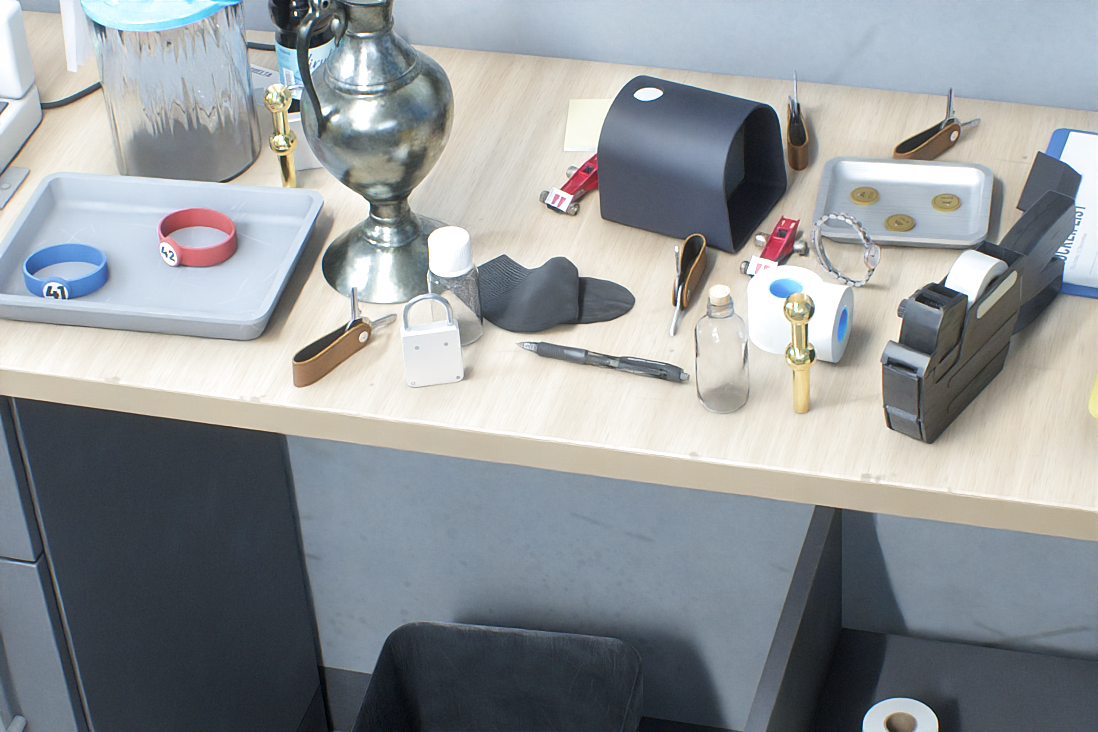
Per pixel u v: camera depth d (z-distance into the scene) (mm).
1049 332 2113
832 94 2396
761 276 2122
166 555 2577
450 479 2828
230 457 2708
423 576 2925
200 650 2689
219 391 2120
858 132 2347
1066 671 2669
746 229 2237
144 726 2572
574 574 2862
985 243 2059
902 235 2194
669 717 2955
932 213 2240
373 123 2095
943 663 2690
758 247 2224
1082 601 2696
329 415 2095
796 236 2233
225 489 2705
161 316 2155
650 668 2917
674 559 2811
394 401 2096
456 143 2371
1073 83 2343
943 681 2670
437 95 2119
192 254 2233
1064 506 1956
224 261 2248
